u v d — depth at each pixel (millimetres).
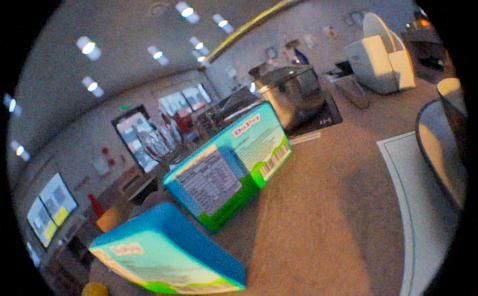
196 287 67
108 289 85
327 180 115
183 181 121
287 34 3036
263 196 150
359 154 111
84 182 1712
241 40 3706
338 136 157
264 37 3372
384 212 55
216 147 137
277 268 73
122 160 2513
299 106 240
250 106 216
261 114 166
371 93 185
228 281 62
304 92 234
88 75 1226
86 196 1688
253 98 242
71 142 1572
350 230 65
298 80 225
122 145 2571
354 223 67
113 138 2419
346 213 77
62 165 1328
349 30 2070
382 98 149
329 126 193
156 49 2176
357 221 66
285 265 72
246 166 155
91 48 848
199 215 127
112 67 1628
